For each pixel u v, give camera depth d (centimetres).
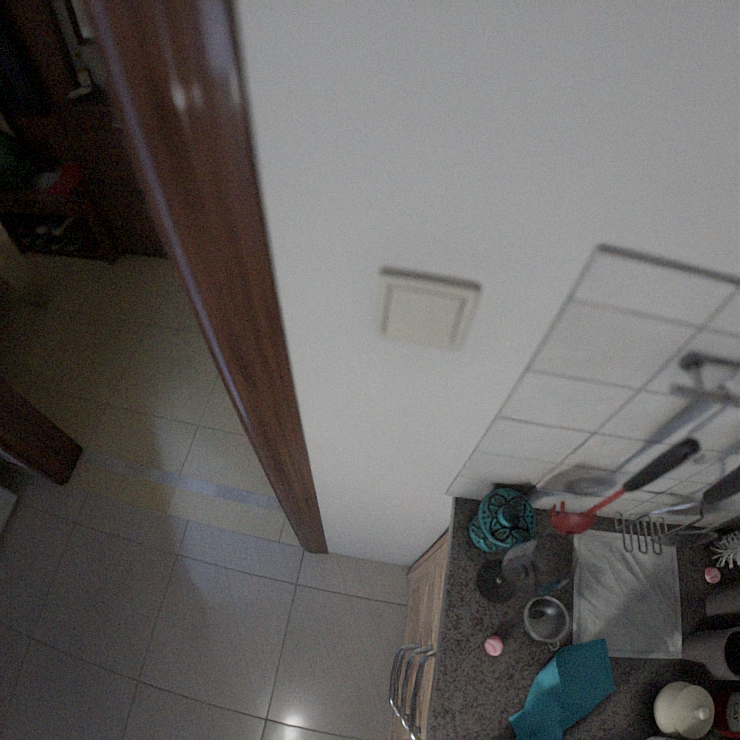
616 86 19.5
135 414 176.7
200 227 31.6
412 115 23.5
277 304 39.2
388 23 19.4
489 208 27.7
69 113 156.3
